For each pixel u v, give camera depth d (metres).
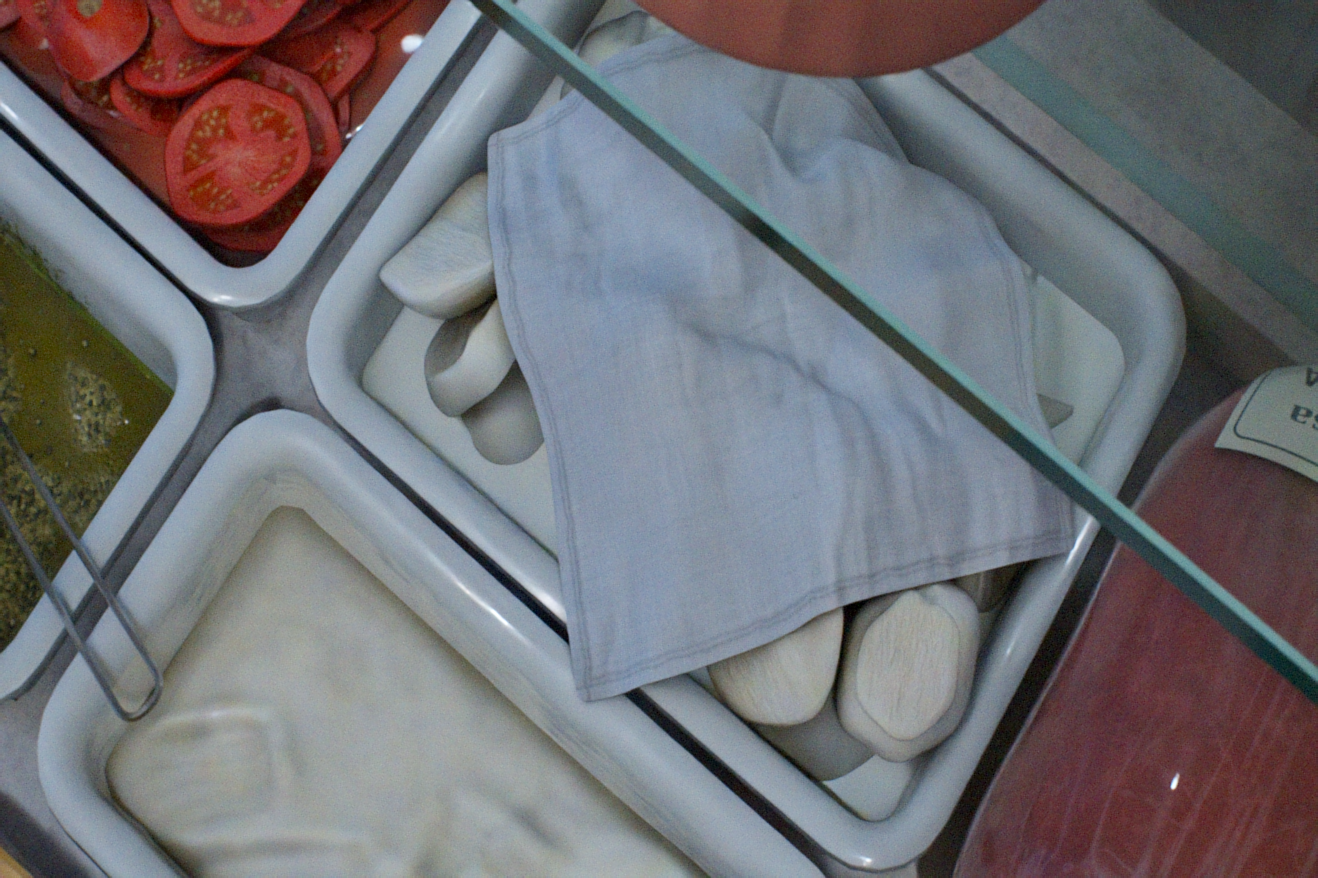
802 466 0.859
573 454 0.889
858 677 0.851
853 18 0.386
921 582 0.859
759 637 0.858
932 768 0.862
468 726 0.891
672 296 0.880
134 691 0.884
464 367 0.904
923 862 0.913
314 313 0.917
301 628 0.903
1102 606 0.831
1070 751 0.788
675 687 0.868
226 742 0.890
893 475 0.859
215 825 0.872
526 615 0.876
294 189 0.957
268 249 0.965
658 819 0.873
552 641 0.872
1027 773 0.799
